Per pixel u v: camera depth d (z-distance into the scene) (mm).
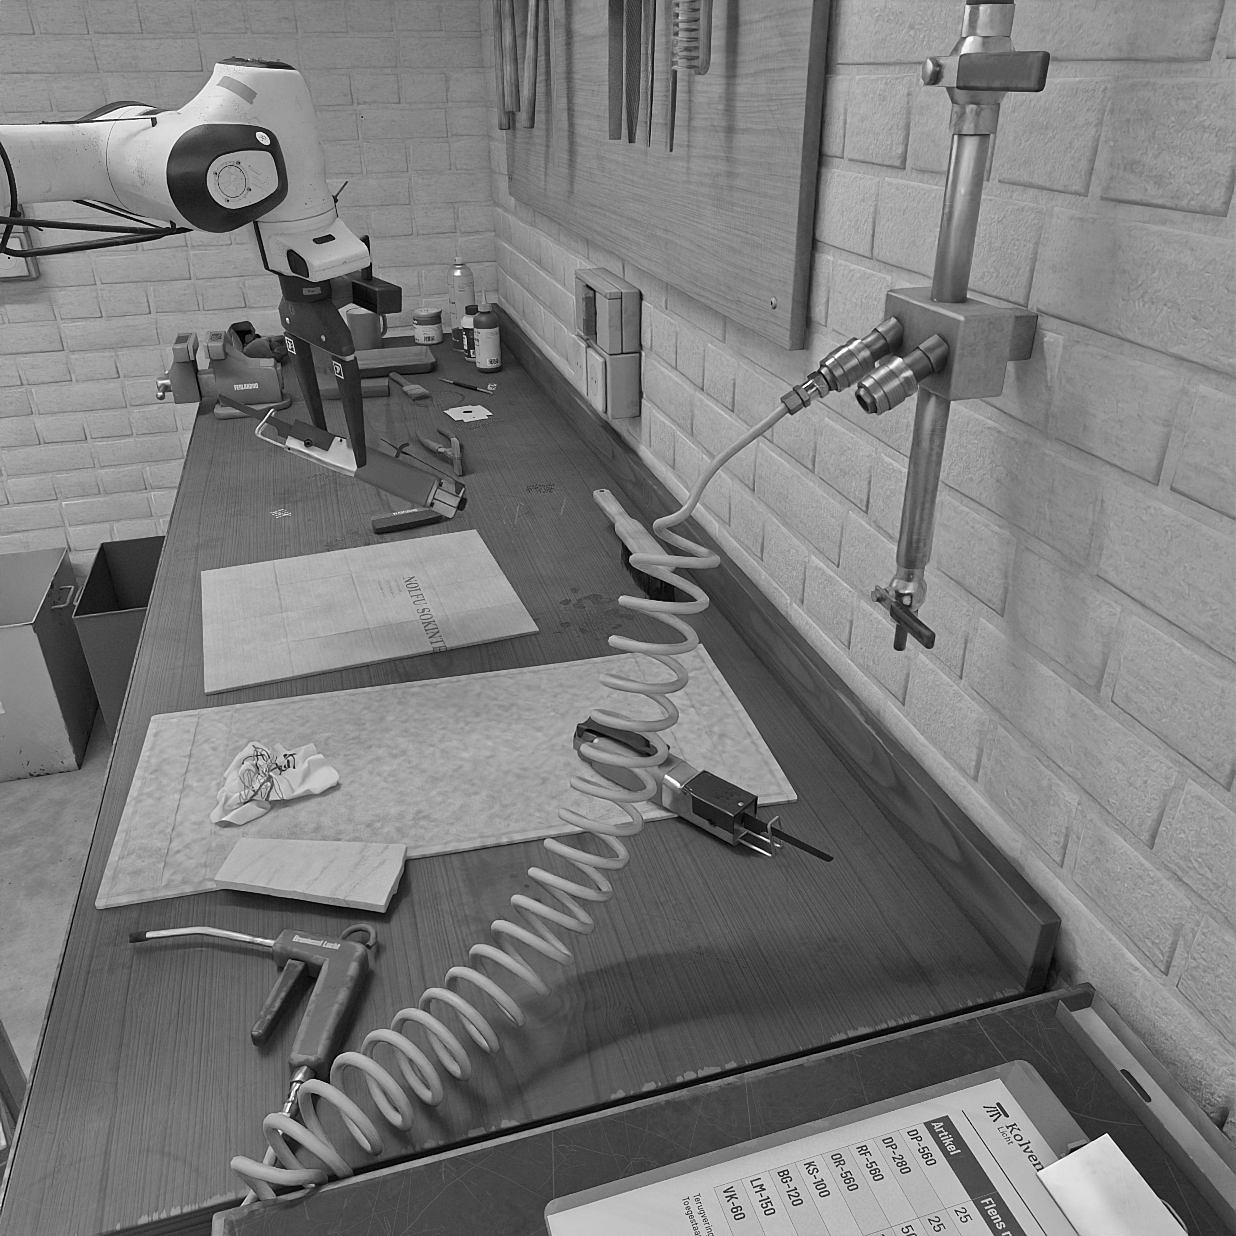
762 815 962
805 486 1085
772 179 1004
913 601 773
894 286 868
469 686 1162
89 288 2482
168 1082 716
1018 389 726
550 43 1636
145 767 1035
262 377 2090
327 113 2449
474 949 727
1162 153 576
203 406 2159
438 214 2620
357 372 1059
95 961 815
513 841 931
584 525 1574
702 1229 568
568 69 1665
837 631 1061
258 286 2581
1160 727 641
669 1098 649
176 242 2485
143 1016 767
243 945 827
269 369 2086
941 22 750
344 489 1722
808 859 908
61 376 2551
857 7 858
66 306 2483
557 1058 729
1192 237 566
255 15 2321
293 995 770
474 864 908
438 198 2602
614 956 812
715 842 930
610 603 1345
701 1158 605
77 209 2398
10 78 2253
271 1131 627
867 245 895
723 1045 737
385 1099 680
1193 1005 651
